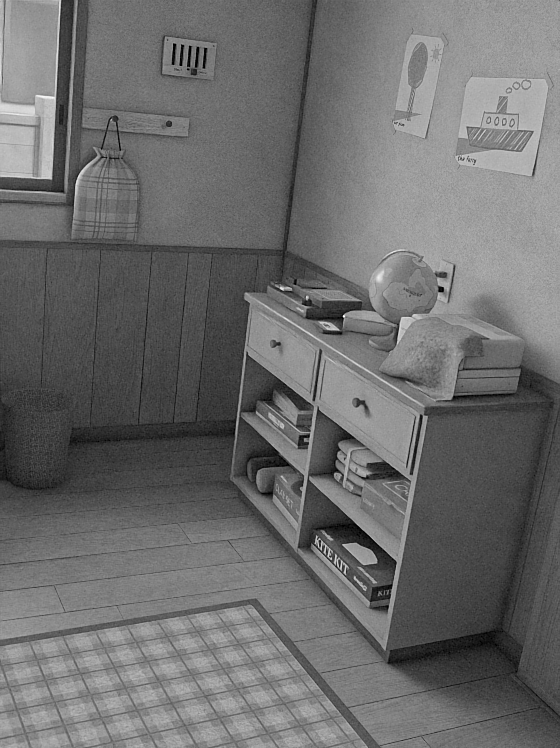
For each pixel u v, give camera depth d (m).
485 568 2.636
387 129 3.235
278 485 3.298
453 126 2.896
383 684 2.531
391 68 3.201
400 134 3.163
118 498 3.415
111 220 3.518
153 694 2.366
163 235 3.727
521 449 2.542
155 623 2.670
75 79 3.379
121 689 2.369
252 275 3.950
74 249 3.589
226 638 2.641
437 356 2.431
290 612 2.821
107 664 2.461
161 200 3.676
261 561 3.098
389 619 2.550
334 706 2.408
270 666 2.540
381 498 2.674
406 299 2.702
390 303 2.721
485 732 2.385
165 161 3.632
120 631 2.611
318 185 3.697
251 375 3.411
